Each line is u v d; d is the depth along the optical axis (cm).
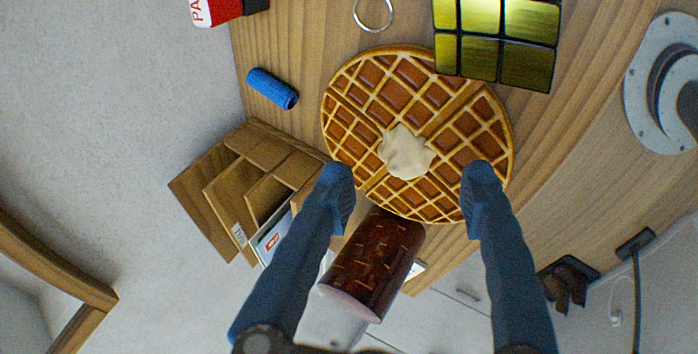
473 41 9.3
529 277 7.2
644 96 42.3
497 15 8.0
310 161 29.4
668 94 30.6
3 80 6.4
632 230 69.2
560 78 11.6
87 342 19.6
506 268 7.9
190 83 25.2
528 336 5.3
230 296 57.4
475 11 8.4
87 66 13.7
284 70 25.1
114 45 15.2
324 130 25.0
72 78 12.8
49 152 12.8
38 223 12.7
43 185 12.8
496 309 7.4
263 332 6.8
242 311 7.9
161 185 27.5
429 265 33.4
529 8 7.0
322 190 15.2
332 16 18.2
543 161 15.6
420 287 39.3
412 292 42.3
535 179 16.8
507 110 15.3
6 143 8.2
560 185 88.4
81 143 15.9
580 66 10.3
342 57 20.4
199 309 46.4
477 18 8.6
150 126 22.9
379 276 23.6
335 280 23.6
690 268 28.9
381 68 17.2
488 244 10.0
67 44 11.0
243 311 7.9
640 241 64.2
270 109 30.8
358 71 18.5
